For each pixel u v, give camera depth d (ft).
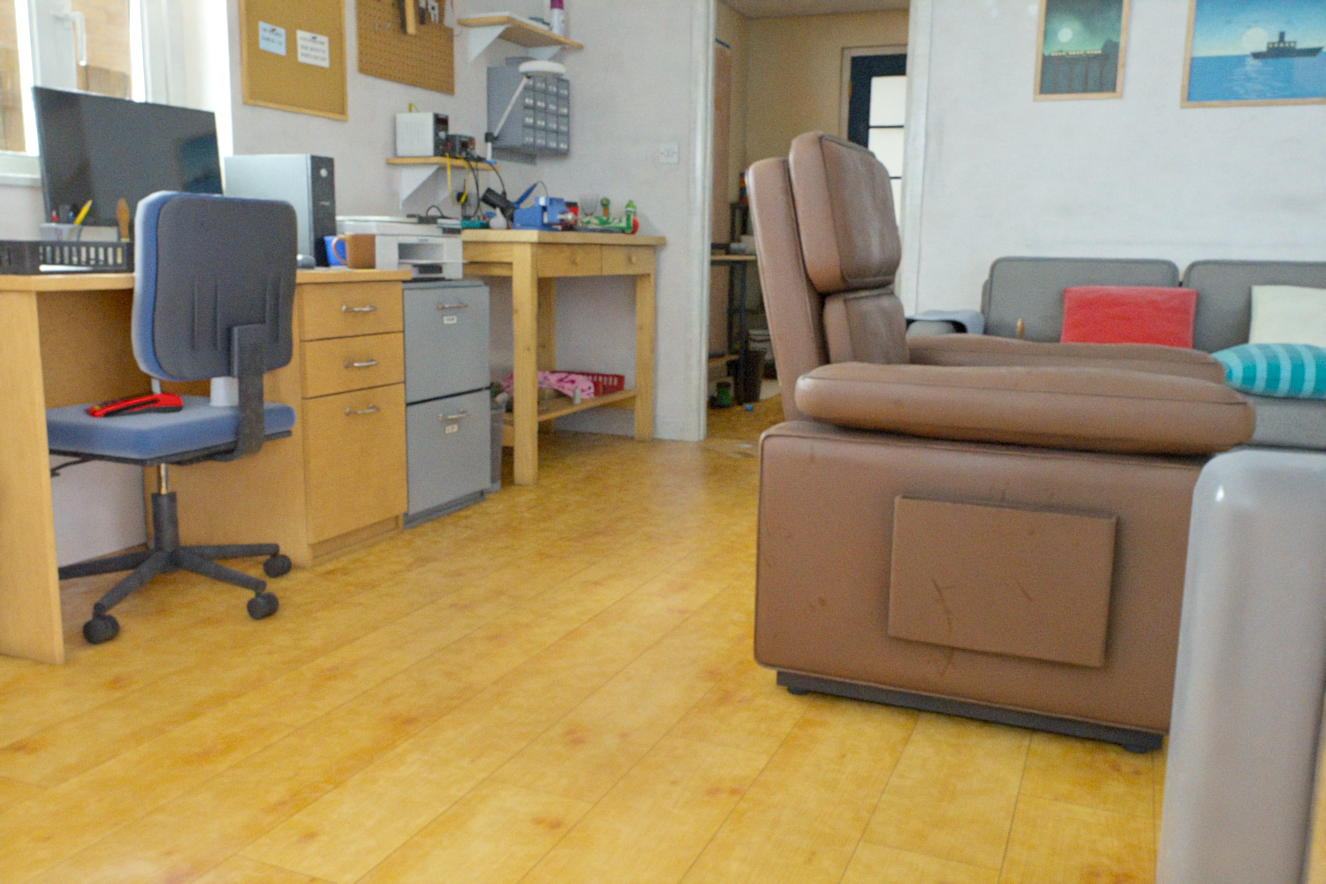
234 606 8.268
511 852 4.977
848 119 23.166
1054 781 5.737
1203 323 12.198
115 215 8.540
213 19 10.391
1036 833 5.218
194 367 7.407
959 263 13.993
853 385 6.187
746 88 23.652
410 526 10.650
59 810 5.275
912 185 14.032
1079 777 5.786
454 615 8.148
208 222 7.289
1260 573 2.655
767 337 23.485
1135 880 4.839
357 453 9.625
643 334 15.407
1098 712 5.969
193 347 7.396
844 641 6.461
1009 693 6.139
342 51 11.786
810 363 6.880
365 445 9.717
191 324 7.363
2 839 5.012
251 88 10.652
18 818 5.195
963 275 13.996
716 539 10.411
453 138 12.908
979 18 13.473
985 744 6.156
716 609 8.386
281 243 7.954
